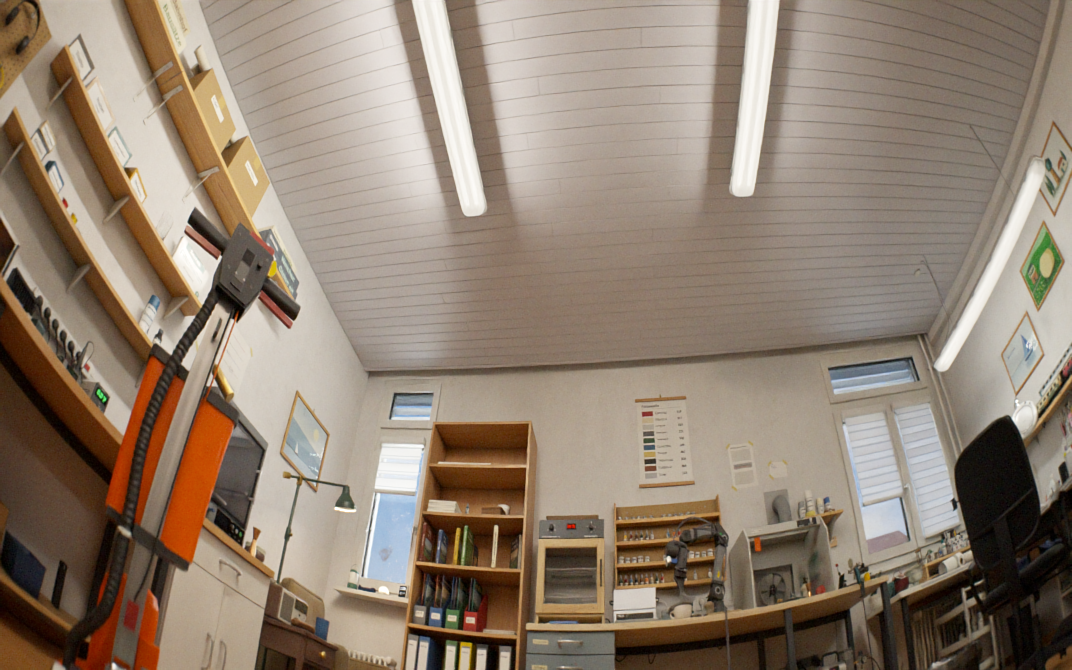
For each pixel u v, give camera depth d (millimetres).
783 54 2115
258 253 1258
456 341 3798
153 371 939
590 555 3086
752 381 3628
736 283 3202
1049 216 1745
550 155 2661
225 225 2356
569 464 3523
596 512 3289
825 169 2520
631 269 3188
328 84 2390
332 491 3457
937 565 2380
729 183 2682
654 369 3849
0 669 339
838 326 3421
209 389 1051
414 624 2698
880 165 2427
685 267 3142
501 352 3854
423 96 2448
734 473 3251
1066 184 1518
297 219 3037
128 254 1621
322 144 2645
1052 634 1322
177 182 1956
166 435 928
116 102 1469
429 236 3099
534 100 2444
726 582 2846
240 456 2046
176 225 1962
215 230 1169
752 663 2514
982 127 2050
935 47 1845
